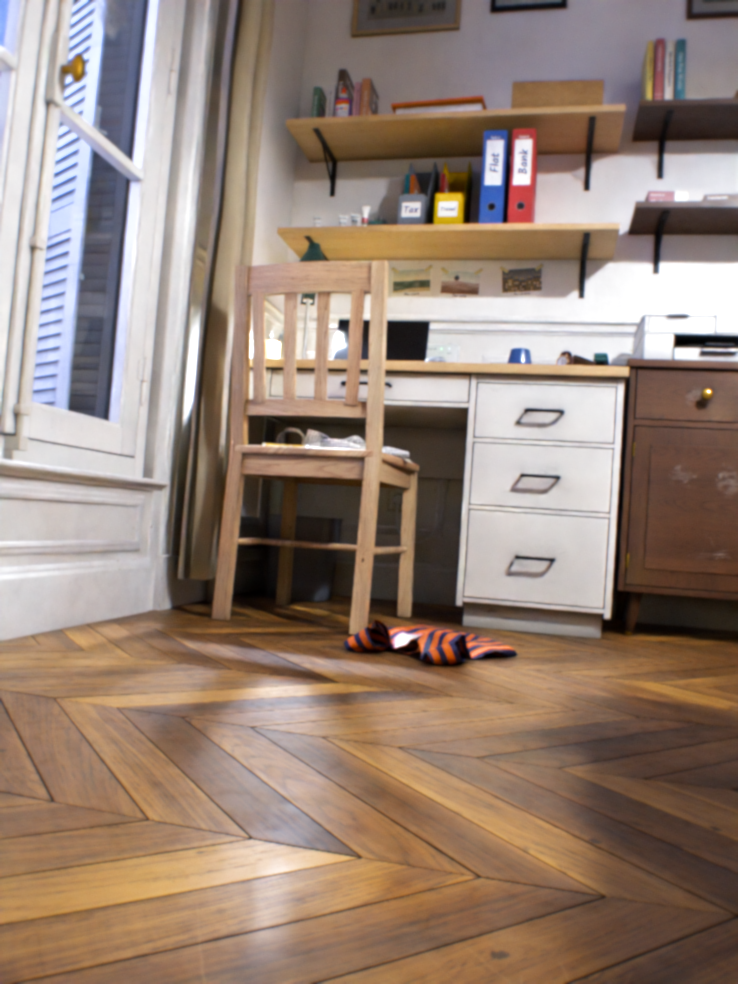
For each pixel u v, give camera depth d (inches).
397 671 57.69
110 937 19.34
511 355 96.94
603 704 50.89
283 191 112.92
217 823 27.21
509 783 33.77
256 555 104.45
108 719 39.28
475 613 86.31
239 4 83.30
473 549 85.54
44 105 60.70
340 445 83.73
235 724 40.22
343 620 84.45
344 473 76.86
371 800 30.61
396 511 109.12
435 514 109.40
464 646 64.35
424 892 23.10
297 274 76.70
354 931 20.58
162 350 81.35
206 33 84.43
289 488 95.01
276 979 18.12
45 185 60.73
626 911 22.59
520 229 97.52
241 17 84.44
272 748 36.55
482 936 20.74
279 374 91.66
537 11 109.84
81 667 51.06
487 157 98.97
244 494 105.12
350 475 76.68
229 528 78.80
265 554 107.81
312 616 85.89
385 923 21.12
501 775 34.82
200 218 87.57
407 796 31.34
